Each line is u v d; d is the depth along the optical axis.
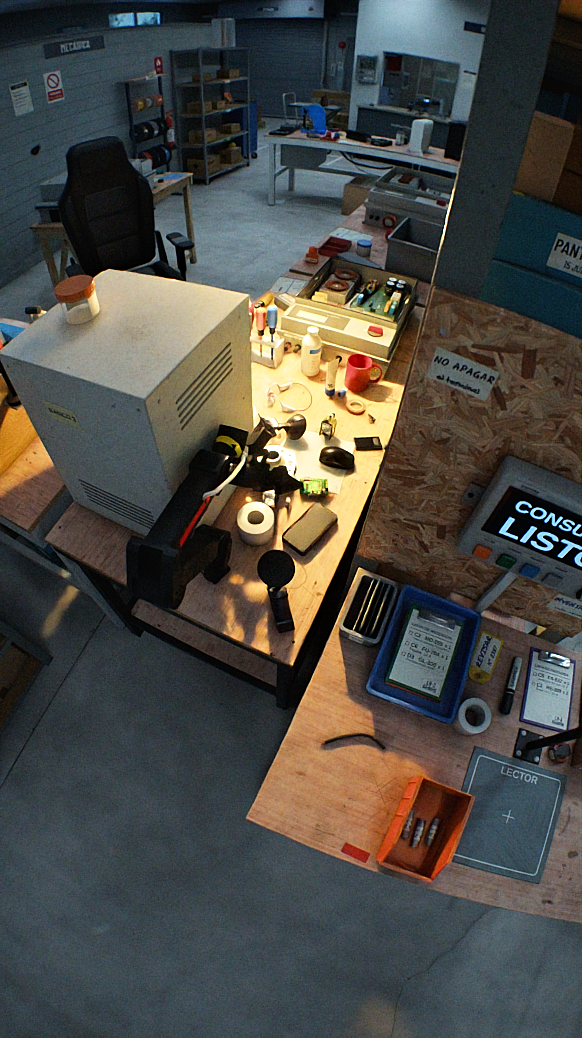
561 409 0.505
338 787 0.714
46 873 1.201
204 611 1.002
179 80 3.971
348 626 0.885
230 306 0.806
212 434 0.931
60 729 1.521
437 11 3.868
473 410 0.572
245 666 1.518
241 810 1.404
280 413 1.361
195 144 4.540
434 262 1.808
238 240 3.848
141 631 1.747
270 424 1.229
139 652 1.722
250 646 0.961
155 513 0.959
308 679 1.690
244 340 0.899
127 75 3.328
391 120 5.351
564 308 0.494
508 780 0.709
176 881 1.242
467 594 0.913
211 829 1.359
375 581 0.901
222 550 0.969
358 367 1.436
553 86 1.833
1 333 1.454
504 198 0.365
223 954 1.097
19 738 1.480
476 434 0.600
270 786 0.712
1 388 1.031
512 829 0.655
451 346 0.515
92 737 1.516
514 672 0.817
